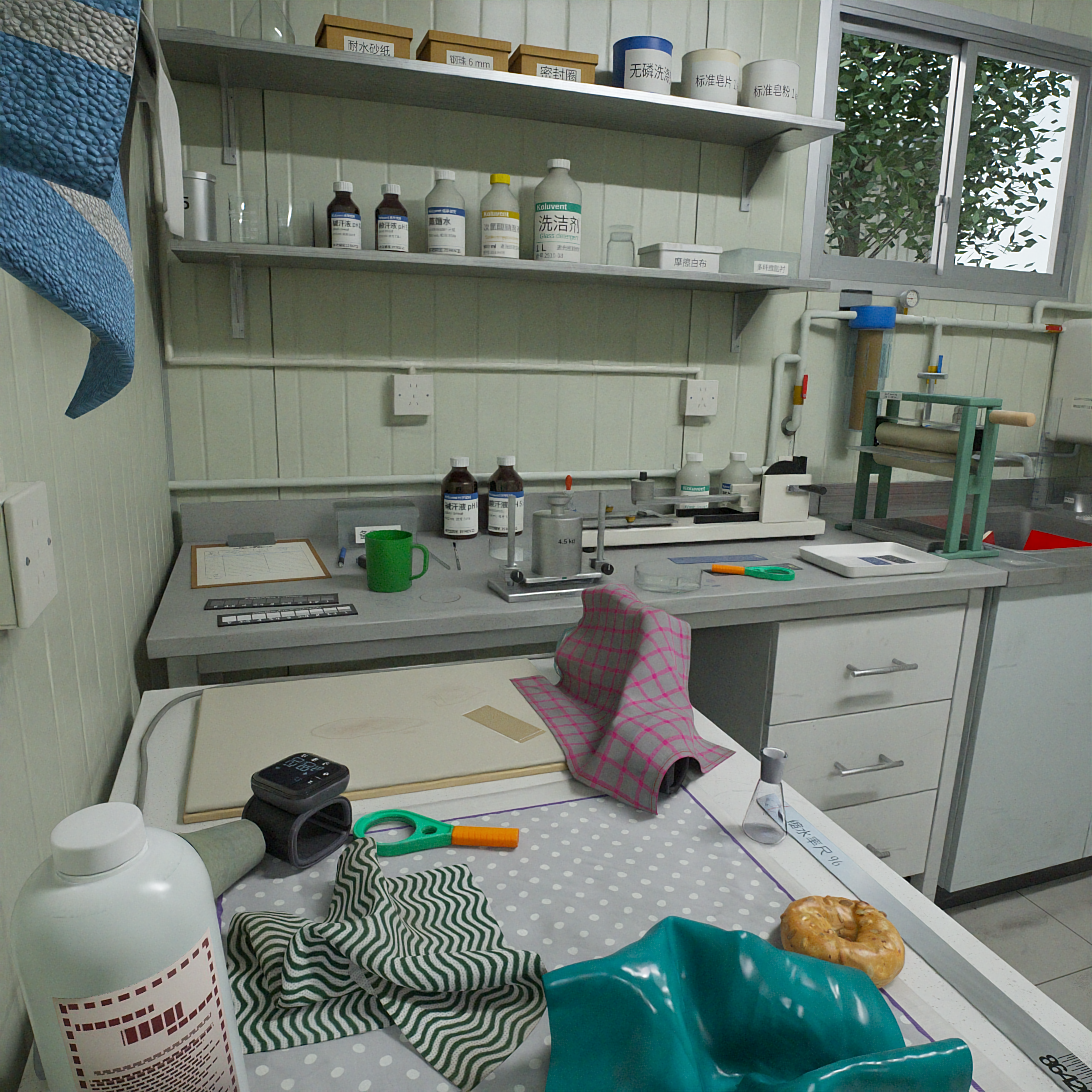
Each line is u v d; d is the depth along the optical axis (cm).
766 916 65.2
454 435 182.8
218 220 157.9
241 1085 41.5
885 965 57.1
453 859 71.7
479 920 63.7
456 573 147.9
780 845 75.5
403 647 126.1
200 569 144.8
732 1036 50.3
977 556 170.1
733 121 169.1
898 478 225.9
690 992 52.4
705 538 173.8
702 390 196.4
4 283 61.9
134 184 133.8
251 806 70.8
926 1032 53.7
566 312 184.7
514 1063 50.8
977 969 60.0
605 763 82.0
